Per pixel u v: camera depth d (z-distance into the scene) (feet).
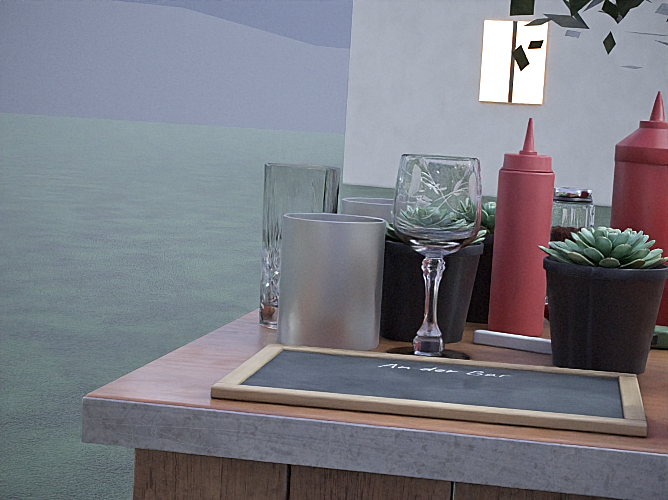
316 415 3.293
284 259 4.210
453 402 3.423
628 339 3.998
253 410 3.315
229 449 3.318
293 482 3.475
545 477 3.185
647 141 4.853
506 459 3.199
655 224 4.849
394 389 3.538
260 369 3.697
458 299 4.382
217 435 3.321
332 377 3.646
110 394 3.390
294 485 3.475
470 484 3.393
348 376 3.672
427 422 3.287
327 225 4.112
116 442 3.369
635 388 3.686
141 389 3.468
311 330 4.147
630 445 3.174
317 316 4.139
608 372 3.895
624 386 3.705
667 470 3.134
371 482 3.439
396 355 3.969
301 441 3.284
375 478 3.436
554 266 4.032
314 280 4.133
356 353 3.969
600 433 3.277
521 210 4.574
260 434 3.301
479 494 3.391
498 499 3.384
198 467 3.519
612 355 4.000
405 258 4.328
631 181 4.870
